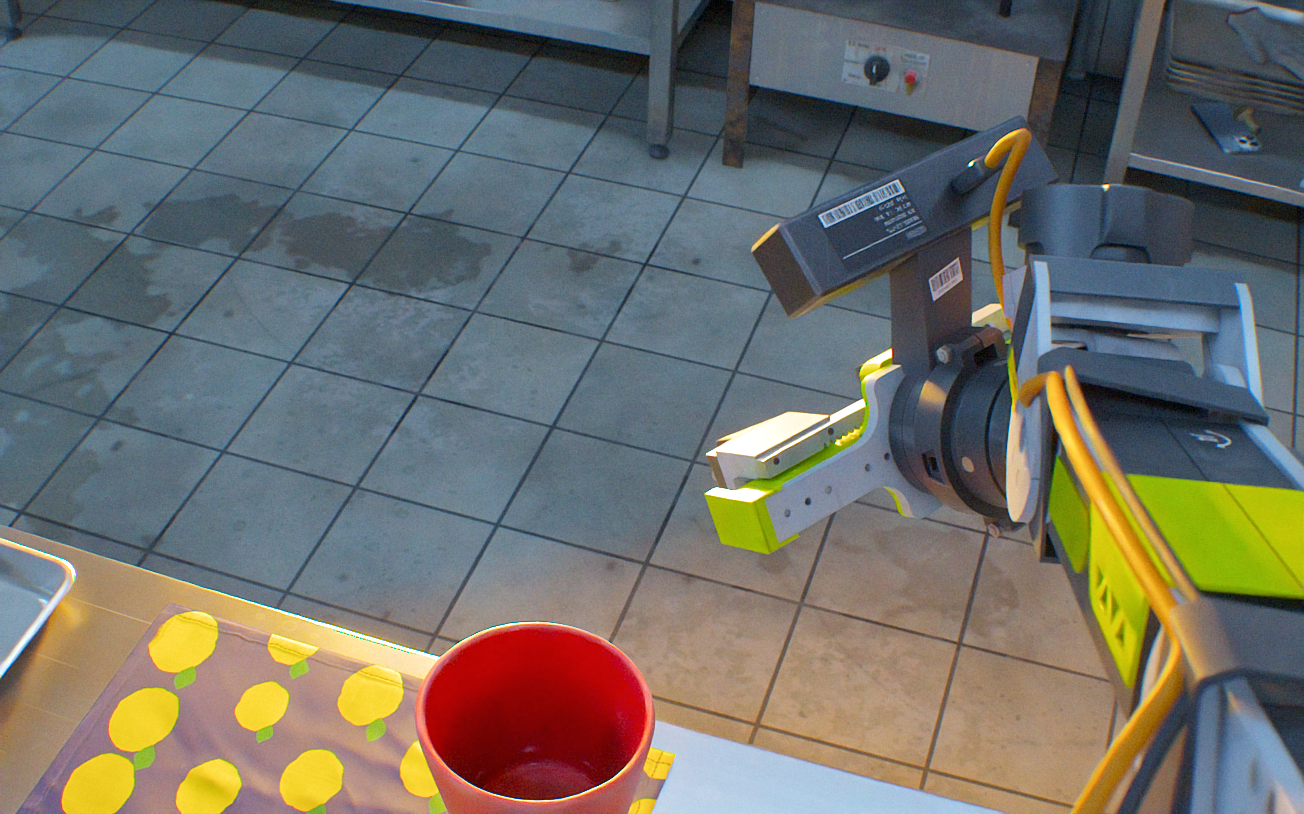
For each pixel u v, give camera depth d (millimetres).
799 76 2600
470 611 2003
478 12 2694
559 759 825
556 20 2667
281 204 2636
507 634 777
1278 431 2301
